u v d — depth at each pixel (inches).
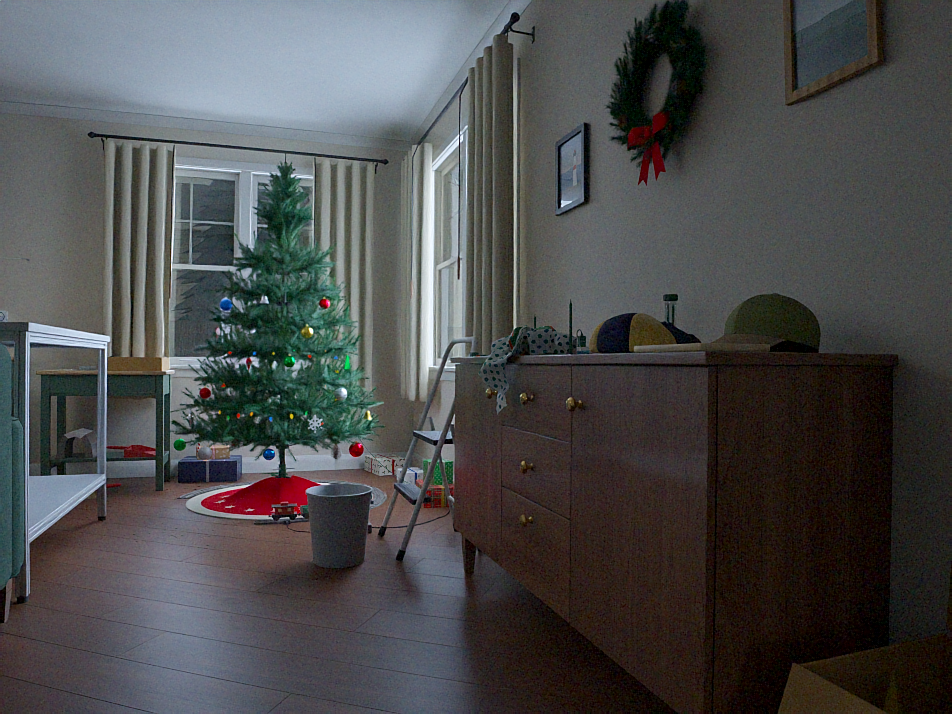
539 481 67.73
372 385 192.02
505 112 111.76
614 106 81.05
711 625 42.60
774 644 44.20
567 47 99.87
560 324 101.75
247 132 180.66
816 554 45.38
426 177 168.00
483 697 59.60
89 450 151.38
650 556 48.51
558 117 102.83
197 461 165.67
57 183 166.12
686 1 71.69
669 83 74.84
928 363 45.26
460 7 119.46
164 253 171.56
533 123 112.20
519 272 117.60
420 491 103.01
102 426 123.92
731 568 43.04
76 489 108.27
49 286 165.52
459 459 94.28
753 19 61.77
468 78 125.27
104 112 168.00
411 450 117.93
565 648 70.18
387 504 142.11
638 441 50.26
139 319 166.47
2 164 162.06
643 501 49.50
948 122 43.76
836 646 46.00
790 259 57.59
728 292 65.35
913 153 46.30
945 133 43.98
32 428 164.12
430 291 179.84
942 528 44.06
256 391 141.64
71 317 167.14
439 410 168.12
